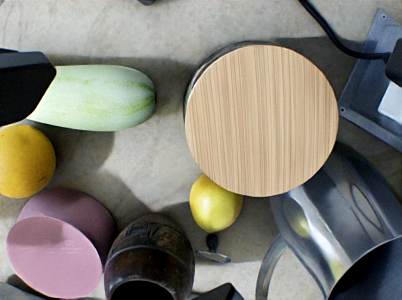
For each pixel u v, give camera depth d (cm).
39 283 34.2
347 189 21.7
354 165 24.0
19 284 42.2
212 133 18.7
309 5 24.5
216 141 18.9
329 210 21.5
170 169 33.2
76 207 32.6
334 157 25.5
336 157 25.4
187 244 31.1
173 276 26.8
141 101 25.3
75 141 32.2
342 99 28.4
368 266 26.9
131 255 27.2
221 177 20.0
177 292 26.6
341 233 19.5
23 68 6.8
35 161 27.1
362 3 24.1
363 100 26.2
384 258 25.8
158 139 31.8
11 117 8.2
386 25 24.3
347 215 20.1
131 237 29.2
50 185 34.7
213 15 26.1
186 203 34.9
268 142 18.8
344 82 28.0
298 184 19.9
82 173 33.8
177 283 26.8
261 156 19.2
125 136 31.8
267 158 19.3
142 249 27.6
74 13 26.3
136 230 30.1
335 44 25.7
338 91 28.5
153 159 32.8
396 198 20.4
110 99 24.5
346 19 25.1
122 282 26.1
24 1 25.5
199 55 27.9
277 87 17.3
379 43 25.1
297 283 39.5
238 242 36.9
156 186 34.1
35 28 26.9
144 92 25.2
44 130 31.7
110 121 25.6
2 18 26.2
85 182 34.3
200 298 8.7
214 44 27.3
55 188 34.5
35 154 27.0
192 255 31.0
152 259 26.8
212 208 29.3
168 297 30.8
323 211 22.0
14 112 8.1
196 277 39.6
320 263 20.4
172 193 34.4
